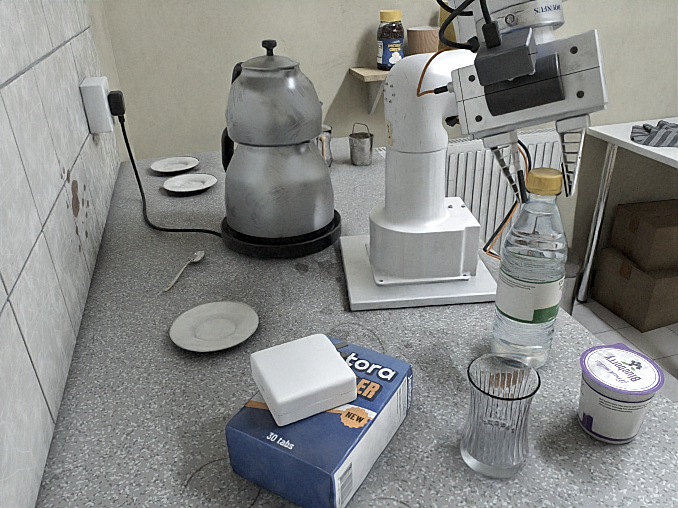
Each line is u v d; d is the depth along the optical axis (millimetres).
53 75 767
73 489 482
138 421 553
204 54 1625
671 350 2054
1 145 516
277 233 837
